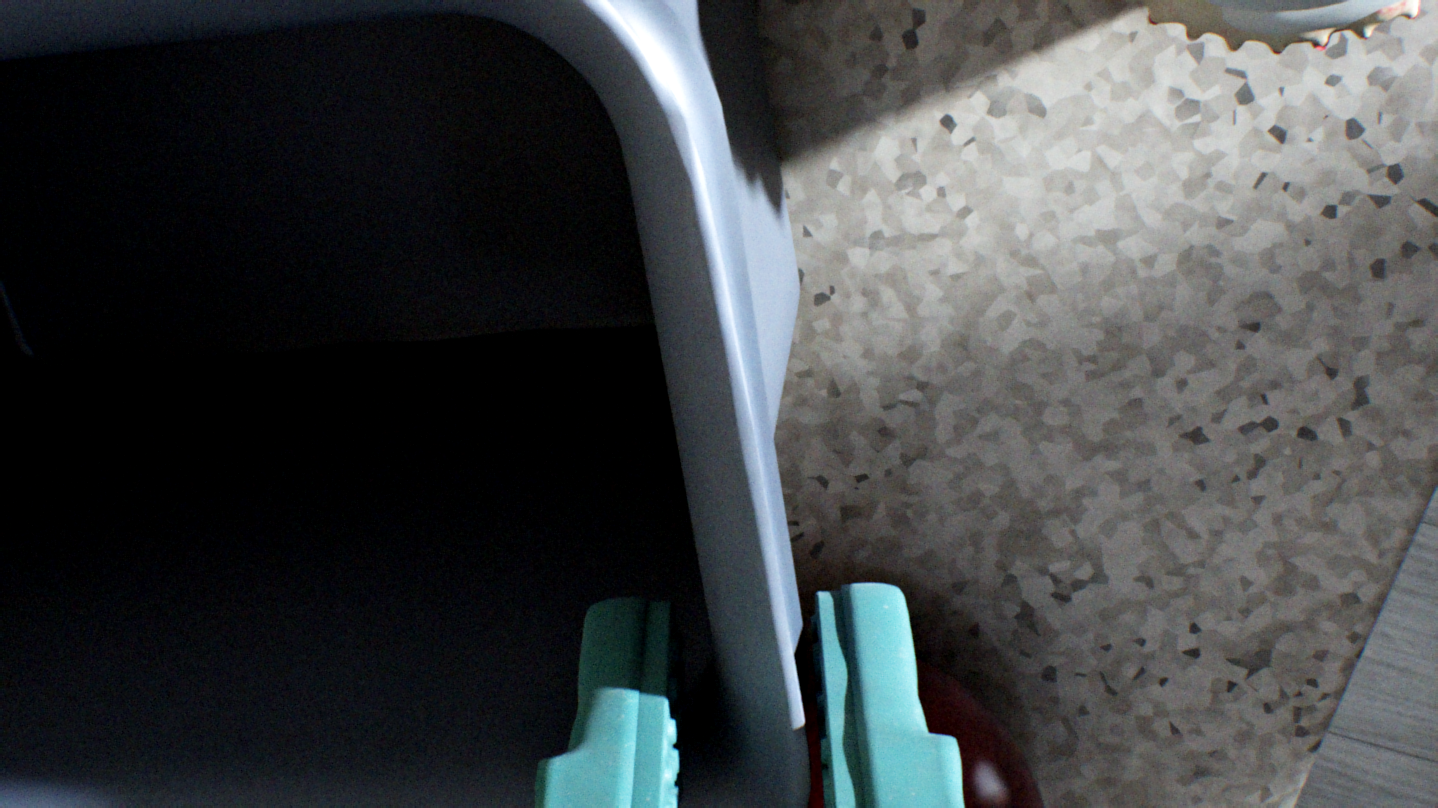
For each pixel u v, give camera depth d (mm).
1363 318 322
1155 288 327
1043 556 357
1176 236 322
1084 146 318
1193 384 334
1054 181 322
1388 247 315
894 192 329
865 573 367
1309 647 354
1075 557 355
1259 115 310
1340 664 354
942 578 364
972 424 347
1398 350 323
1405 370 325
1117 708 369
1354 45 301
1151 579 354
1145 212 321
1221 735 367
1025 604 362
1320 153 310
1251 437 336
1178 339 331
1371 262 317
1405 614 1333
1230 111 310
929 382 345
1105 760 375
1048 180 322
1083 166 320
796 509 363
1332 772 1406
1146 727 369
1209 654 359
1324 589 347
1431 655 1344
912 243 333
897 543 362
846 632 225
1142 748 372
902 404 348
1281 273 321
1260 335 327
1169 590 354
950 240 331
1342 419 331
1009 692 372
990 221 328
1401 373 325
